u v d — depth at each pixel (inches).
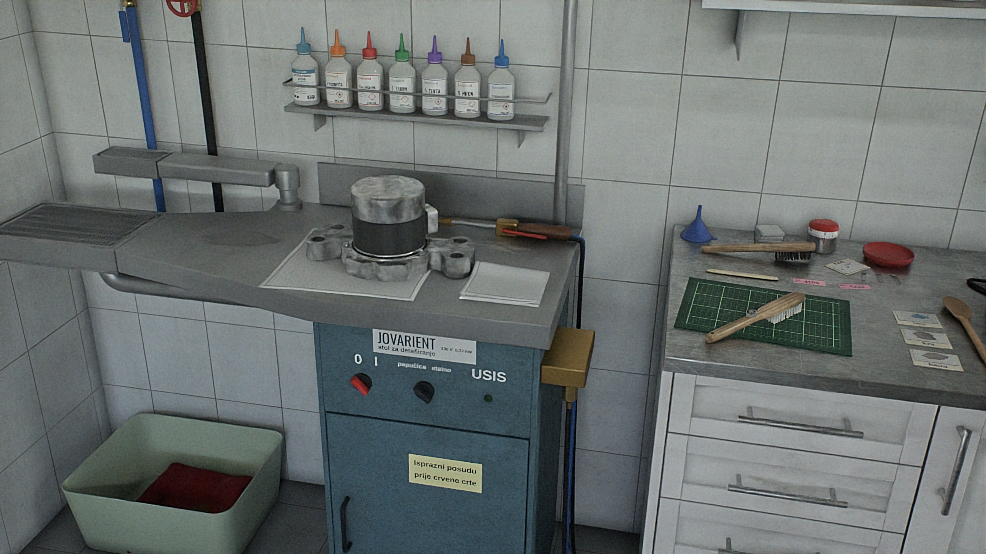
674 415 63.94
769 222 80.28
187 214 80.76
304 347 96.35
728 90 76.31
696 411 63.80
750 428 63.12
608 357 89.26
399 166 85.39
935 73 72.55
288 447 102.54
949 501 60.31
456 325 64.67
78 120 90.51
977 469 61.19
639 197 81.78
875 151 75.94
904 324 65.08
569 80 72.69
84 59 87.57
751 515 66.08
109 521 91.00
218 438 101.61
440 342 66.45
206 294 70.79
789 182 78.46
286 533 96.49
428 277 69.89
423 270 70.16
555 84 79.10
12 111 85.82
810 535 65.73
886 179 76.70
